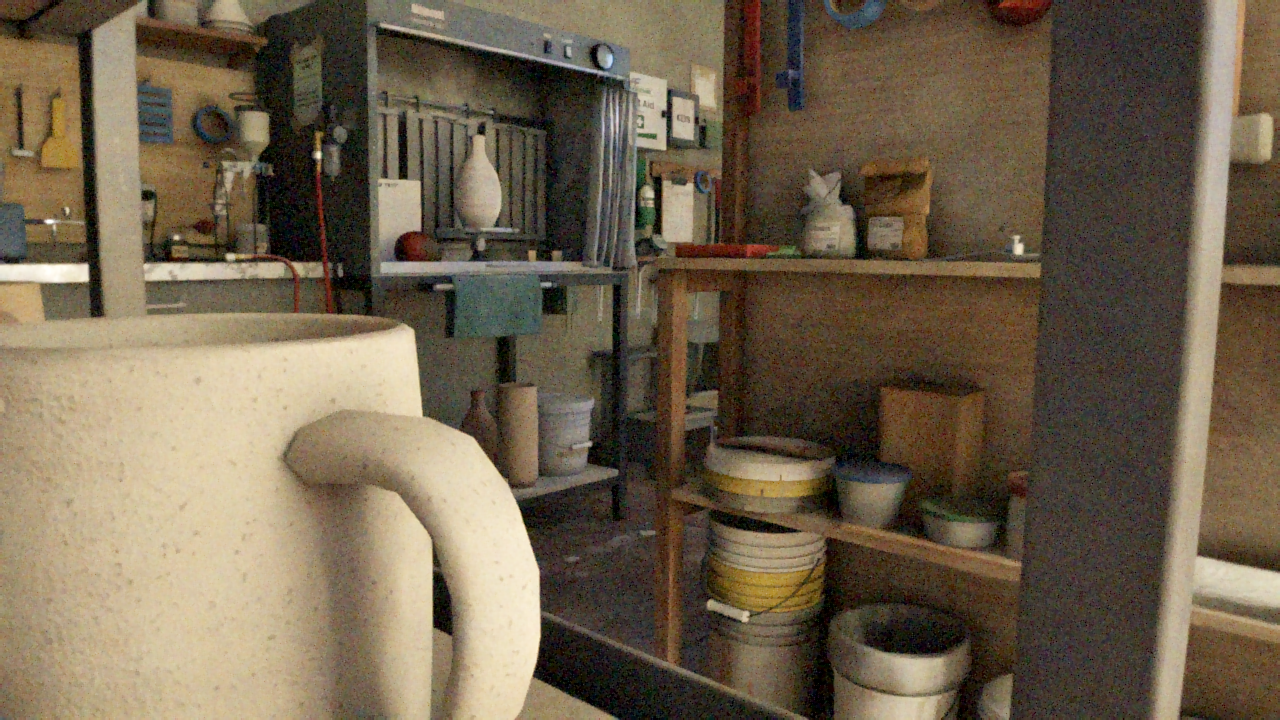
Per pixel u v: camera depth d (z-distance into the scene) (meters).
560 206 3.113
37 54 2.132
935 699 1.277
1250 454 1.120
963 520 1.206
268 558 0.130
